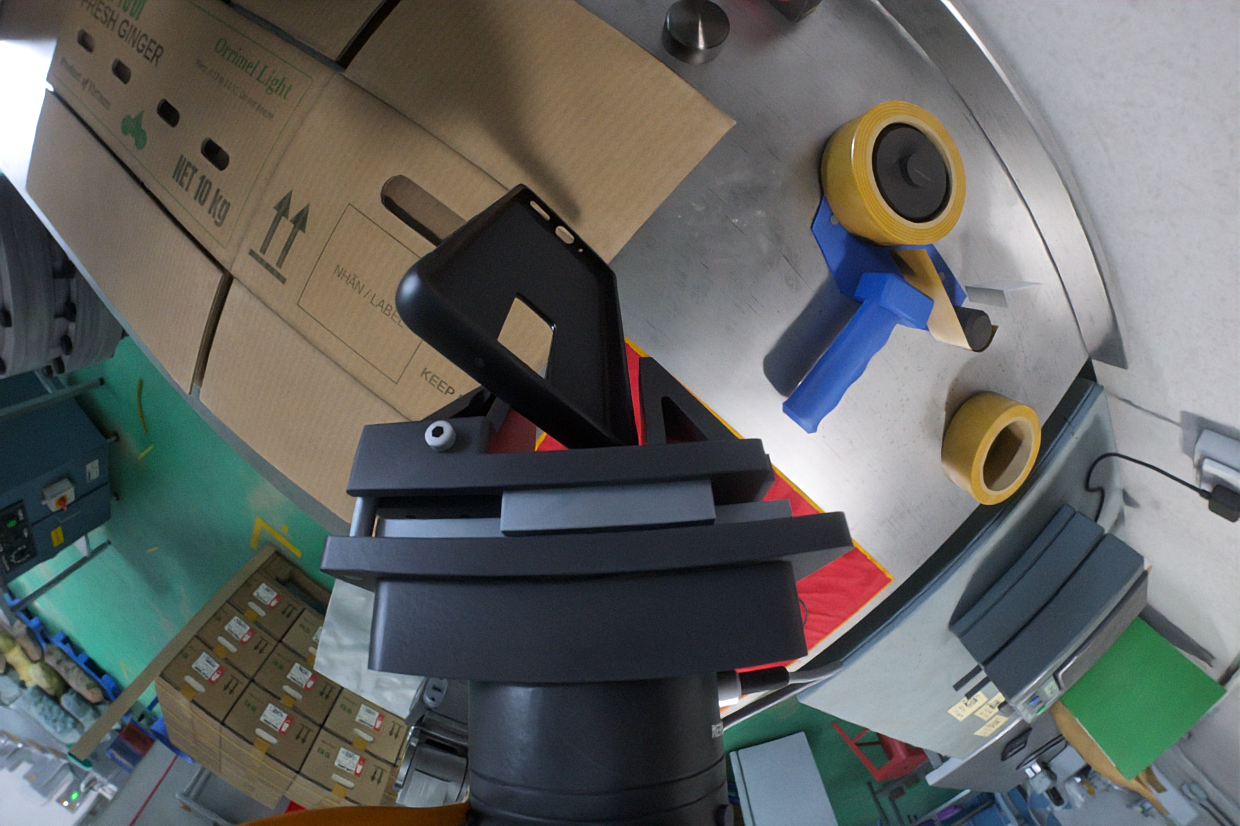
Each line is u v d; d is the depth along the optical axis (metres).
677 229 0.284
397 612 0.065
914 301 0.260
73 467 0.880
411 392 0.303
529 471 0.077
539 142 0.244
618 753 0.057
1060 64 0.149
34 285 0.265
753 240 0.287
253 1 0.160
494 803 0.054
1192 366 0.200
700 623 0.065
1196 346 0.186
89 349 0.420
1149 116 0.116
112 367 1.043
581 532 0.076
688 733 0.063
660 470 0.077
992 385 0.334
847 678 0.477
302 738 0.916
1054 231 0.258
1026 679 0.312
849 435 0.346
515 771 0.056
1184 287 0.170
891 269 0.293
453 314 0.086
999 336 0.316
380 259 0.263
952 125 0.247
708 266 0.294
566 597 0.068
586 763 0.055
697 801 0.057
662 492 0.077
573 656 0.063
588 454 0.079
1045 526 0.411
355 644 0.485
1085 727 0.467
